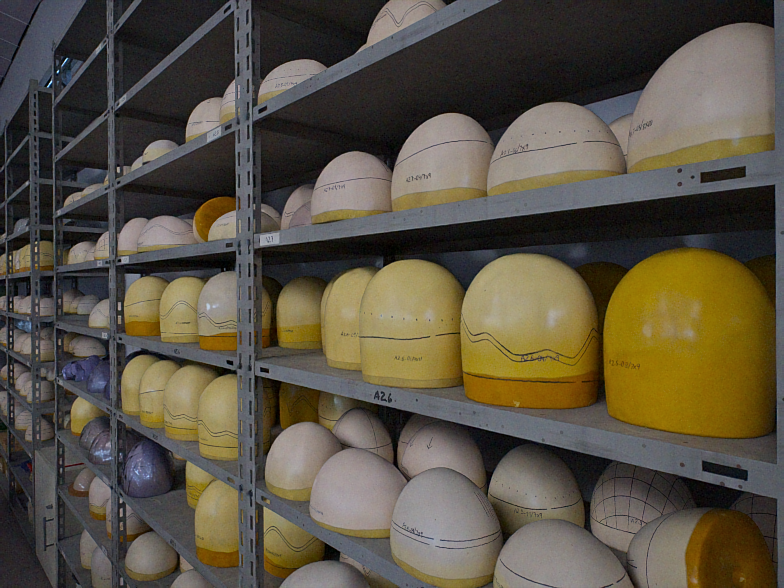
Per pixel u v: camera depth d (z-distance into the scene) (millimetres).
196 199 2311
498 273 714
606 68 953
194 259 2075
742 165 480
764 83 496
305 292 1369
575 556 649
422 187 789
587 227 1050
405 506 825
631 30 812
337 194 921
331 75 938
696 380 547
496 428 682
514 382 685
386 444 1233
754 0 729
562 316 672
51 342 3303
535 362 675
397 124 1271
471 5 707
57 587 2651
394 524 836
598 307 884
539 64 934
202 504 1374
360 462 975
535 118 677
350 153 966
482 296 714
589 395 689
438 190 775
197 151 1506
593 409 674
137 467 1812
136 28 1910
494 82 1014
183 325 1553
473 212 707
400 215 811
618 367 609
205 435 1347
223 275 1386
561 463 941
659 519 690
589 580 626
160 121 2033
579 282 702
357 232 888
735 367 536
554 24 792
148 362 1856
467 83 1018
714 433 543
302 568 1139
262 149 1490
